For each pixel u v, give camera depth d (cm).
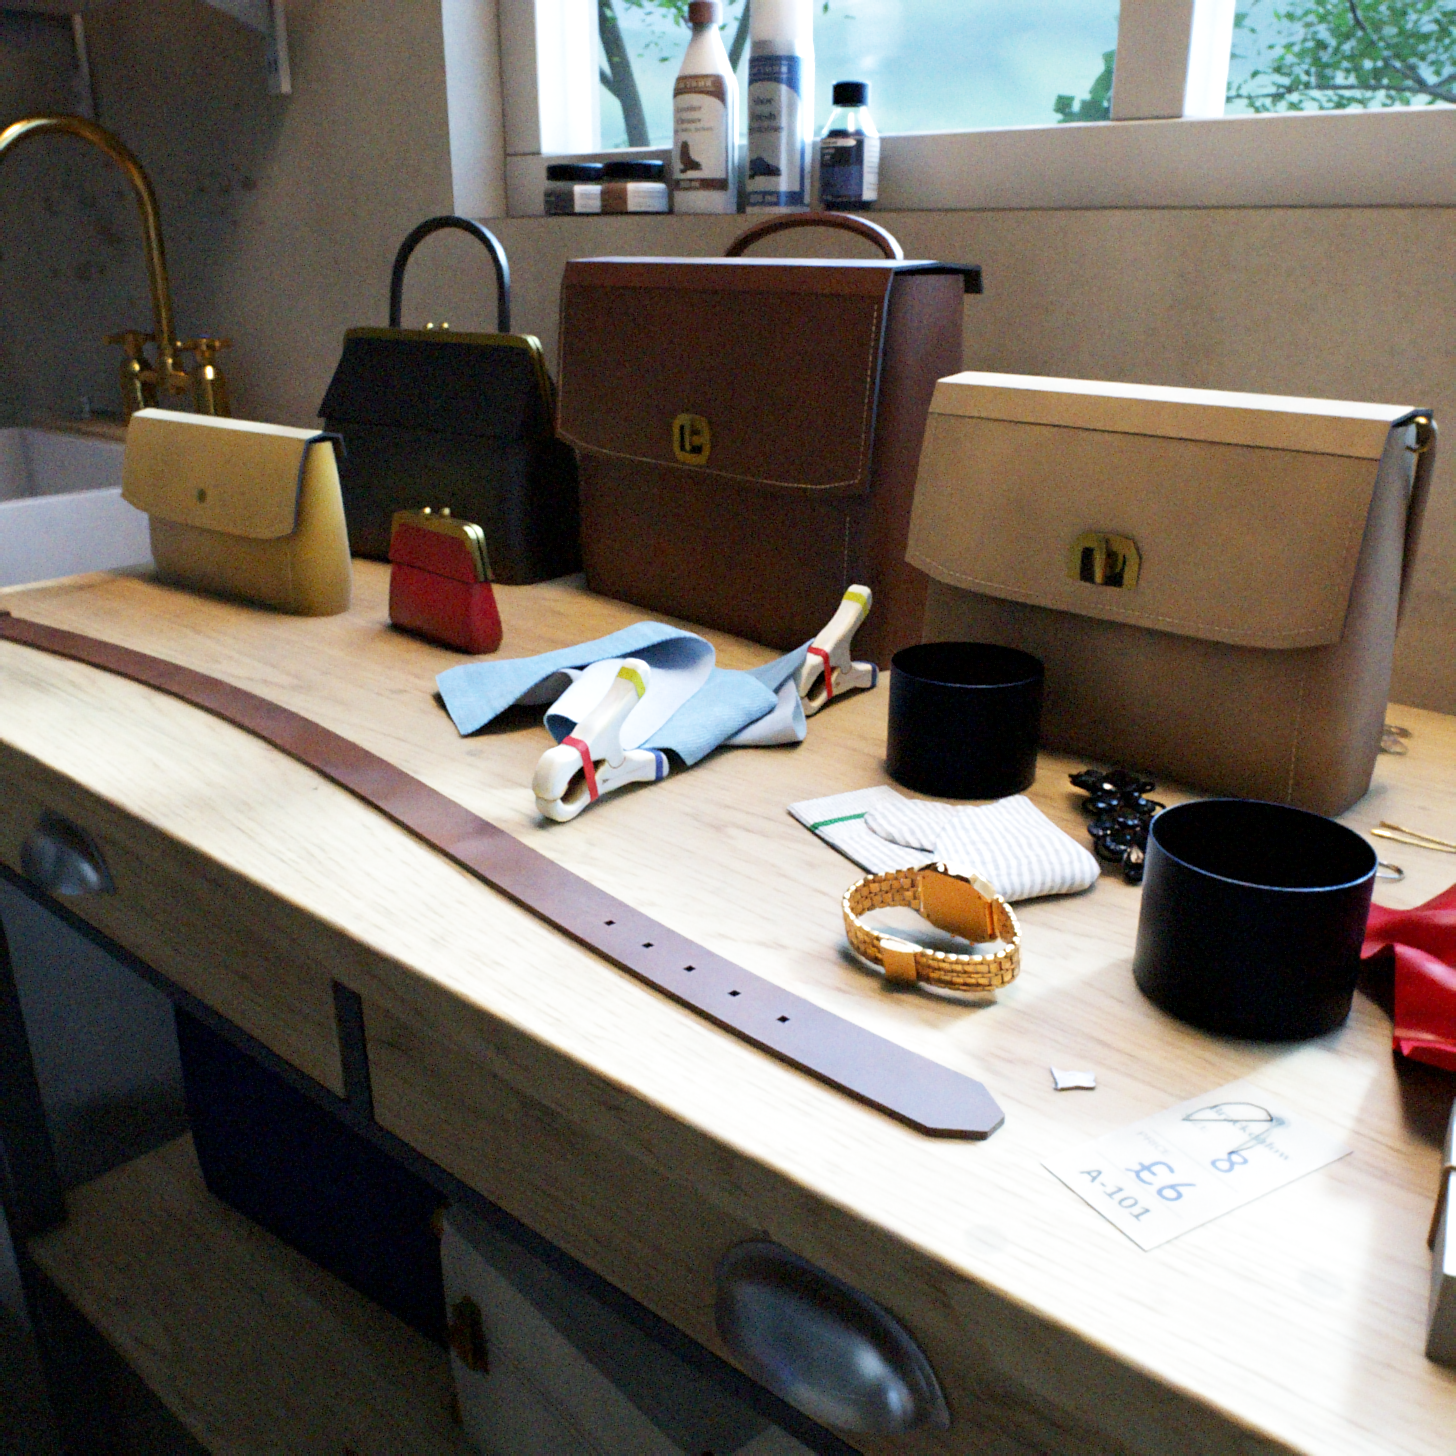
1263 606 63.3
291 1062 70.0
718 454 91.7
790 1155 41.7
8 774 77.3
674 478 96.9
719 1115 43.6
